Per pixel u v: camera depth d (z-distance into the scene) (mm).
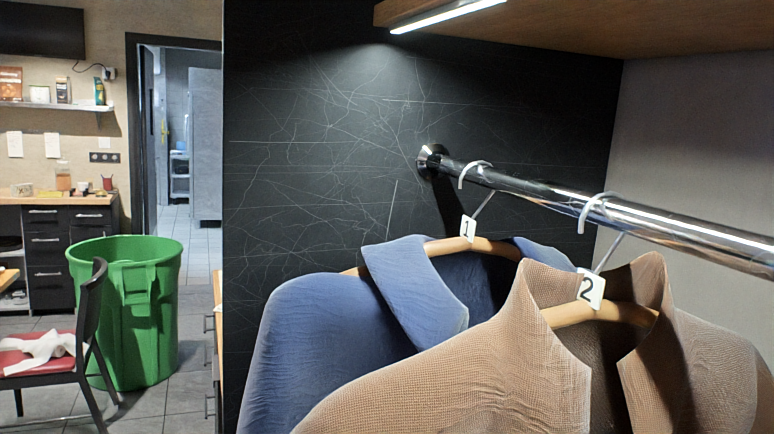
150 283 2782
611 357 494
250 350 694
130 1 3870
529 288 415
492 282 682
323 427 356
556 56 747
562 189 450
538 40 664
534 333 387
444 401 372
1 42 3609
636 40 602
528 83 742
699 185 670
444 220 747
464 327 561
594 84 780
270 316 548
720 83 640
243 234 655
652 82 739
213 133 6393
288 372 544
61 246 3713
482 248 621
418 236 601
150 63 4503
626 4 428
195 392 2972
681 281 697
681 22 480
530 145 767
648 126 747
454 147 726
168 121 8229
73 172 4004
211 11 4072
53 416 2643
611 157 816
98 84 3816
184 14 4013
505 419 387
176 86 8151
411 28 590
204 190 6512
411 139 702
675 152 704
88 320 2318
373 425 360
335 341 558
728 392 471
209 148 6418
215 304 1872
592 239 848
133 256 3287
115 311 2773
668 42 596
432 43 681
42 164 3920
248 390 558
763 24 456
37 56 3704
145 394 2911
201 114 6296
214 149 6440
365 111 672
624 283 450
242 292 672
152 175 4672
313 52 633
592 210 409
